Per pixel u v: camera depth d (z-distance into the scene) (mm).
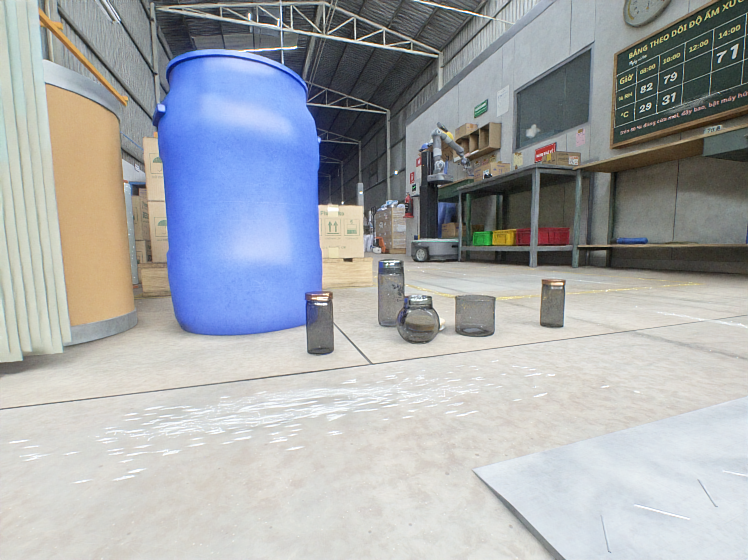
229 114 679
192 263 716
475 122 4486
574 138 3082
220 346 664
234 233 710
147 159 1308
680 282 1612
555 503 239
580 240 3077
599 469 276
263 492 265
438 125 4002
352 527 231
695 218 2234
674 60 2285
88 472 289
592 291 1352
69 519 237
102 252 731
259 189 718
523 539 218
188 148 693
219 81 686
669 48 2308
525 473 276
